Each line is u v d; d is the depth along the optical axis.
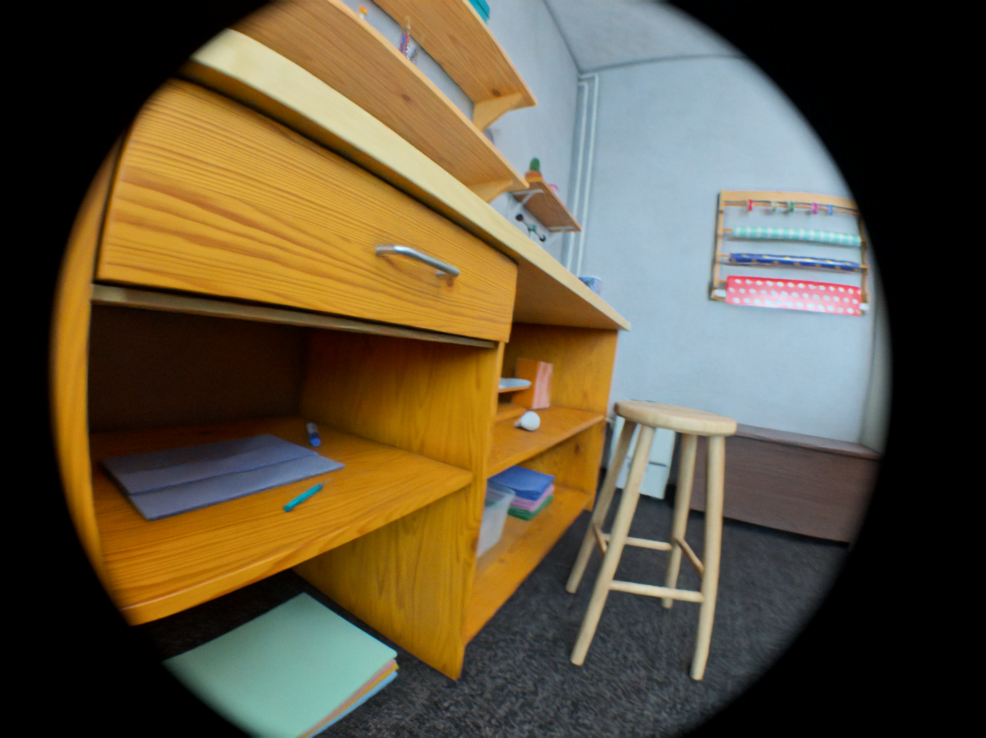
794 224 1.802
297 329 0.915
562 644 0.831
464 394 0.684
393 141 0.322
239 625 0.746
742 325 1.967
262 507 0.438
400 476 0.609
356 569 0.844
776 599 1.013
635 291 2.280
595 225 2.406
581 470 1.693
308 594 0.900
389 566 0.787
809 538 1.468
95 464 0.450
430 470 0.655
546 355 1.782
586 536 1.014
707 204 2.046
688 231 2.109
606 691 0.691
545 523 1.324
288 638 0.703
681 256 2.134
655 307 2.219
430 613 0.728
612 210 2.345
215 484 0.466
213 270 0.233
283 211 0.269
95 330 0.554
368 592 0.824
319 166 0.287
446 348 0.705
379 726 0.568
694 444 0.901
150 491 0.407
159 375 0.661
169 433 0.647
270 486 0.492
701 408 2.085
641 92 2.214
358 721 0.571
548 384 1.624
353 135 0.285
